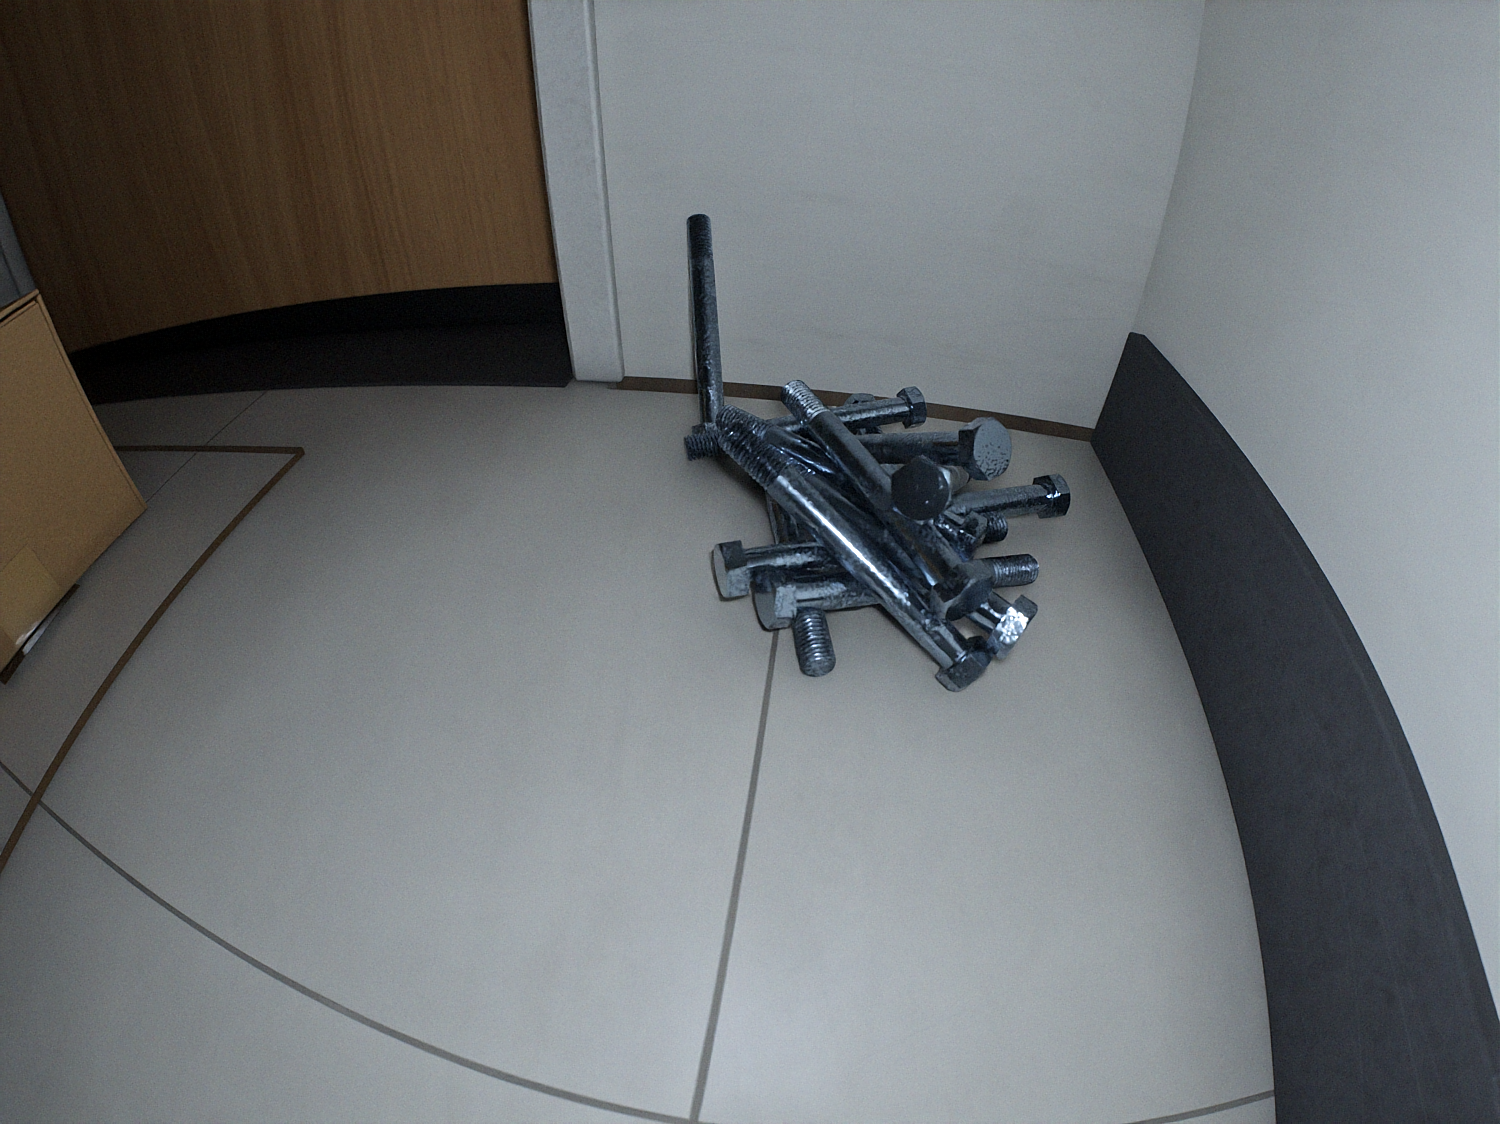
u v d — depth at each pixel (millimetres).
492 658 235
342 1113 113
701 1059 135
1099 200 262
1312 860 123
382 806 188
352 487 322
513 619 250
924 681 225
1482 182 62
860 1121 120
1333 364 144
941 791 192
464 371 415
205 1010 125
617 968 154
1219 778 183
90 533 267
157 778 184
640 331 377
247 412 406
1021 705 215
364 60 318
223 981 134
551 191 307
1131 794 184
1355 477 136
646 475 320
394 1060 128
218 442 375
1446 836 79
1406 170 88
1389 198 99
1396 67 76
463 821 186
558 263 340
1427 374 99
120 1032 110
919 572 218
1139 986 136
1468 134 61
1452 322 85
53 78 276
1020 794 189
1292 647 155
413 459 339
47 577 237
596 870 176
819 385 383
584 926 163
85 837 159
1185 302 245
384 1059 128
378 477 327
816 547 237
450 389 401
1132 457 289
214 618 249
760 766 202
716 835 184
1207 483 218
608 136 291
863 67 244
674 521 293
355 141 366
